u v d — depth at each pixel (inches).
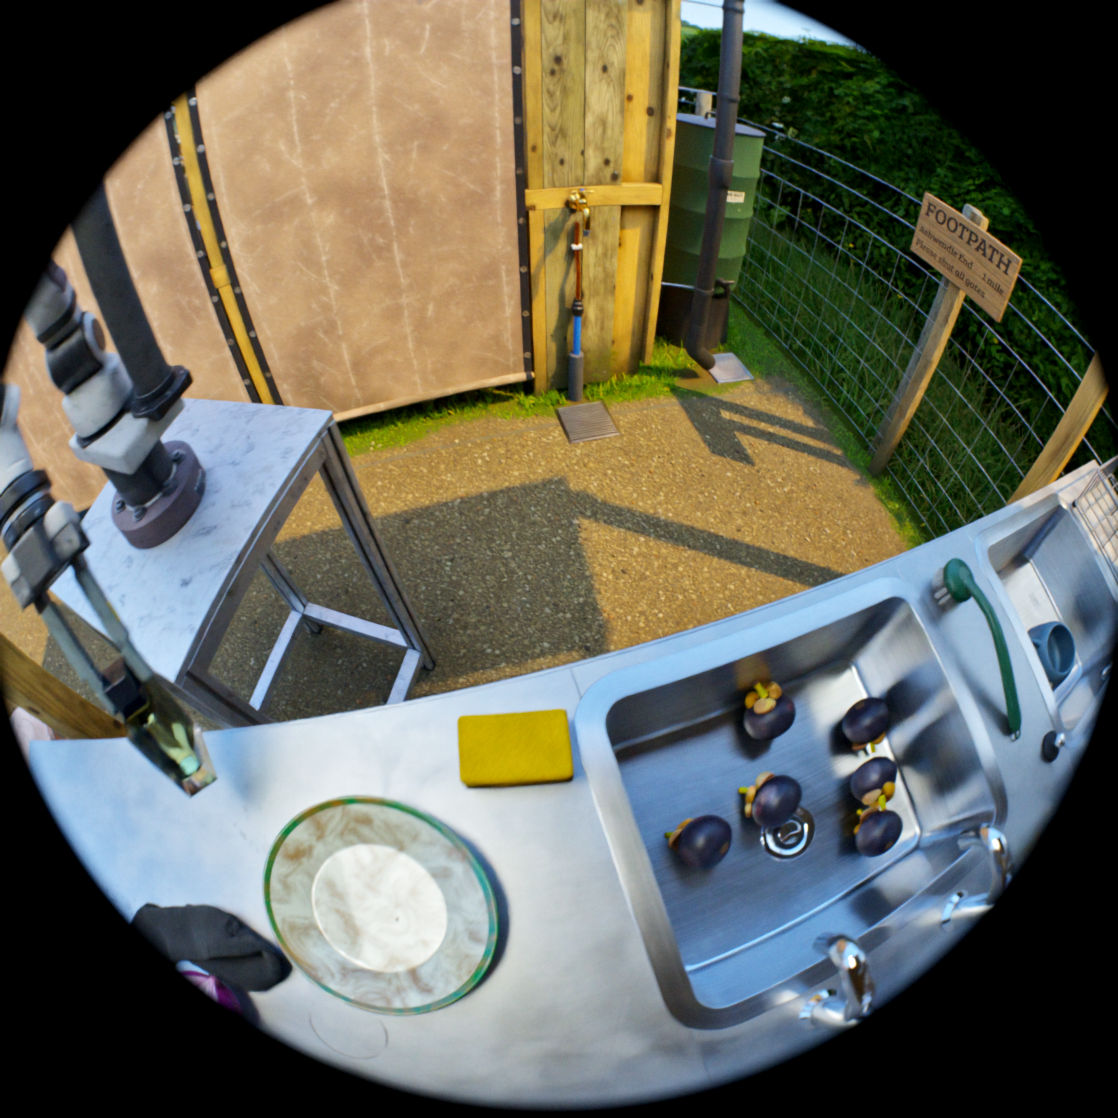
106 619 10.31
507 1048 9.64
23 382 41.11
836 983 10.03
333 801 13.96
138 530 20.90
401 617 44.56
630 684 17.48
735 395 81.91
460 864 13.16
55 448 52.55
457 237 55.92
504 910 12.92
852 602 19.08
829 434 77.03
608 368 79.59
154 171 32.65
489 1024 10.26
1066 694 19.88
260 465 25.43
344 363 65.26
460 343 68.65
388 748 16.11
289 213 45.85
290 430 27.00
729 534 65.20
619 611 59.03
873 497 69.10
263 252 48.39
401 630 47.09
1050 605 24.21
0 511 7.24
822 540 64.50
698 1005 10.41
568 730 15.50
